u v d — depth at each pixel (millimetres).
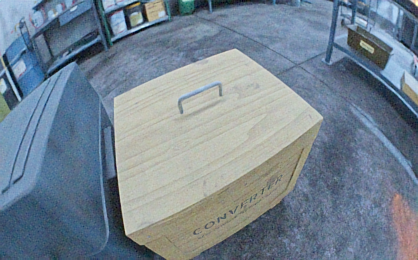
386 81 824
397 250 310
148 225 297
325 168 737
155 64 1720
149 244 346
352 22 1337
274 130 408
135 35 2698
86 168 348
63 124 319
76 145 345
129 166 394
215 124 448
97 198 334
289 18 2426
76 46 2526
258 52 1613
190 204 319
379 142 733
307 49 1605
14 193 157
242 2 3444
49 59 2334
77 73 506
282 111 447
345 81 1179
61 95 352
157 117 497
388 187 539
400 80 776
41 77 2086
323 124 921
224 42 1860
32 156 212
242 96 509
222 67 635
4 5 1103
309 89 1155
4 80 1474
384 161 642
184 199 327
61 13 1724
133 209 321
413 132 662
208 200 337
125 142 449
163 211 314
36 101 362
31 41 1726
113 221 360
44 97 359
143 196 339
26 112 349
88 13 2393
